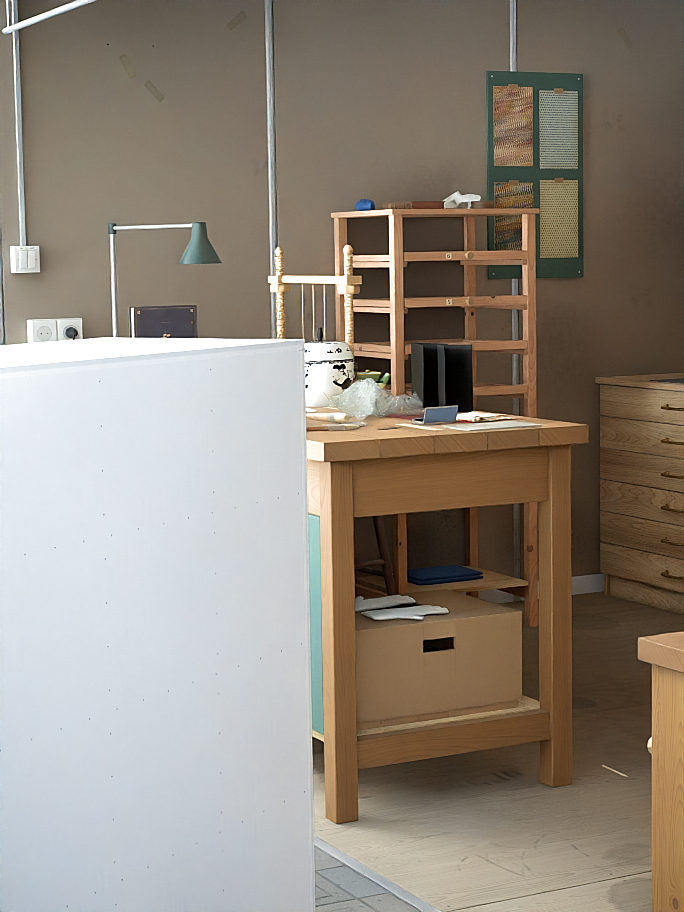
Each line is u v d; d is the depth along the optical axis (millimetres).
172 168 6370
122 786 2977
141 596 3000
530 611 6646
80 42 6186
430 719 4589
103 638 2919
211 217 6450
